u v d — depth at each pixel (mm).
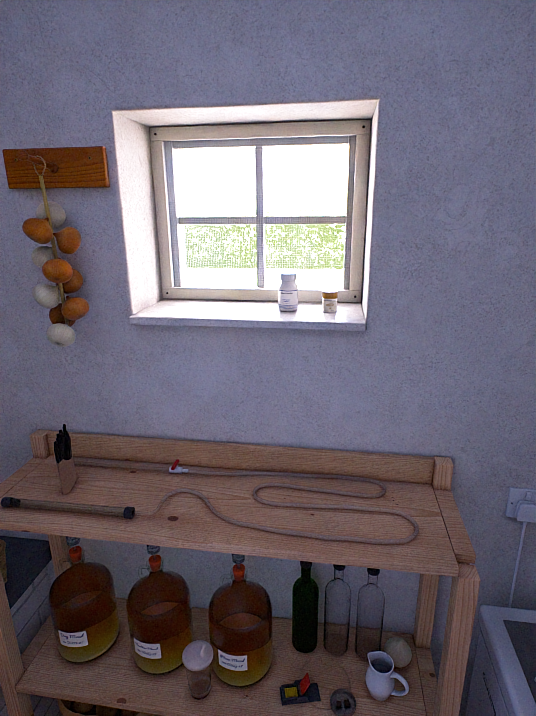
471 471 1181
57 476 1228
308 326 1105
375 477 1197
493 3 883
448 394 1130
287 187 1248
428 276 1053
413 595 1325
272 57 968
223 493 1149
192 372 1218
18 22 1022
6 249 1191
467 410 1134
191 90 1011
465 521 1227
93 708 1378
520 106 927
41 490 1168
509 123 939
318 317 1142
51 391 1303
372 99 966
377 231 1040
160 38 989
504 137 948
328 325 1097
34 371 1292
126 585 1481
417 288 1065
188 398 1243
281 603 1408
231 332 1166
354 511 1076
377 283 1075
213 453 1250
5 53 1046
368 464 1188
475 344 1083
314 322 1101
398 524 1031
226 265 1338
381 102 962
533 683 982
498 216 993
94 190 1110
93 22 1000
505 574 1258
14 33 1030
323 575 1352
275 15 944
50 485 1189
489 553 1245
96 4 988
